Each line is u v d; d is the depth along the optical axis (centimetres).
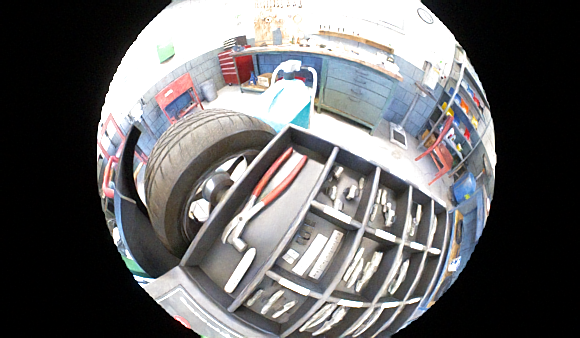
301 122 97.0
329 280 11.8
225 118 24.0
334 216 16.7
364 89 109.5
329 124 157.1
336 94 134.1
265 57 194.7
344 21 85.9
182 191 16.0
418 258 10.3
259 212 21.3
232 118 25.1
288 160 27.9
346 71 106.2
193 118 21.8
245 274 14.2
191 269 10.3
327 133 147.3
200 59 152.6
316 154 28.8
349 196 21.1
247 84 209.0
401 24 40.5
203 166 19.6
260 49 121.1
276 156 27.7
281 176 25.6
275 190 22.4
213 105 200.2
